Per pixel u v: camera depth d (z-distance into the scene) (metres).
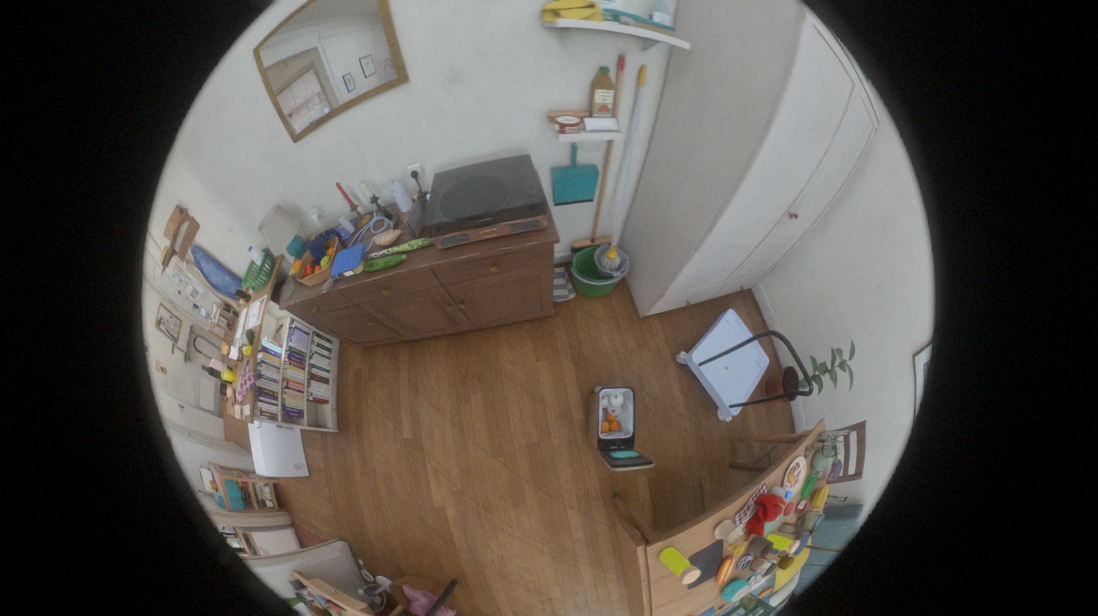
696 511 0.944
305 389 1.080
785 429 1.067
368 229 0.974
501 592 0.735
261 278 0.841
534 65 0.634
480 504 1.098
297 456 1.019
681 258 1.025
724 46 0.305
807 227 0.851
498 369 1.506
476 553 0.912
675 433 1.240
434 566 0.820
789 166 0.464
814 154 0.378
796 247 1.087
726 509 0.457
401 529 0.953
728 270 1.171
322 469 1.089
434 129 0.796
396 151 0.827
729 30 0.235
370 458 1.198
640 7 0.377
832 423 0.640
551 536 0.984
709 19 0.262
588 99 0.791
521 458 1.243
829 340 0.819
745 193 0.593
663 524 0.943
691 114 0.644
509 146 0.958
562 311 1.673
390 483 1.125
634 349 1.522
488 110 0.781
